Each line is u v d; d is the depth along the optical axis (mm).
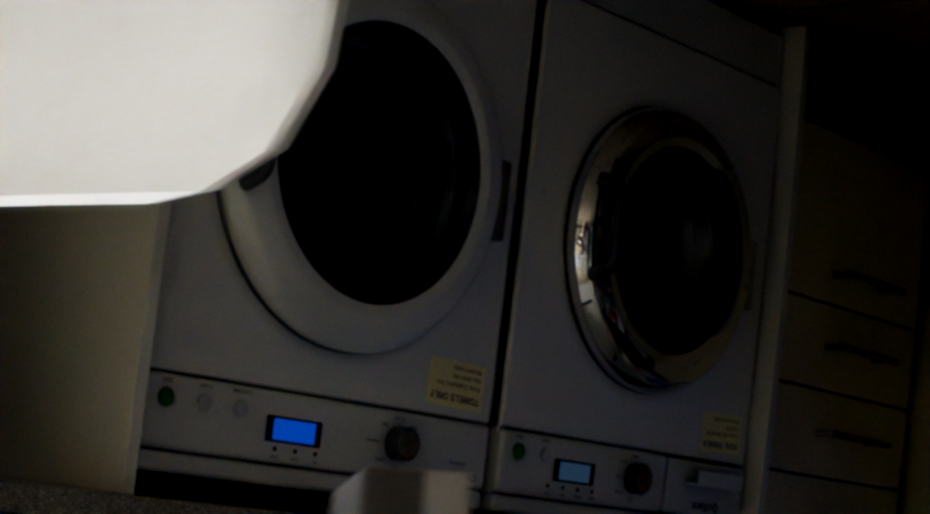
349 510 120
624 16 2752
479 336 2554
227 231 2246
